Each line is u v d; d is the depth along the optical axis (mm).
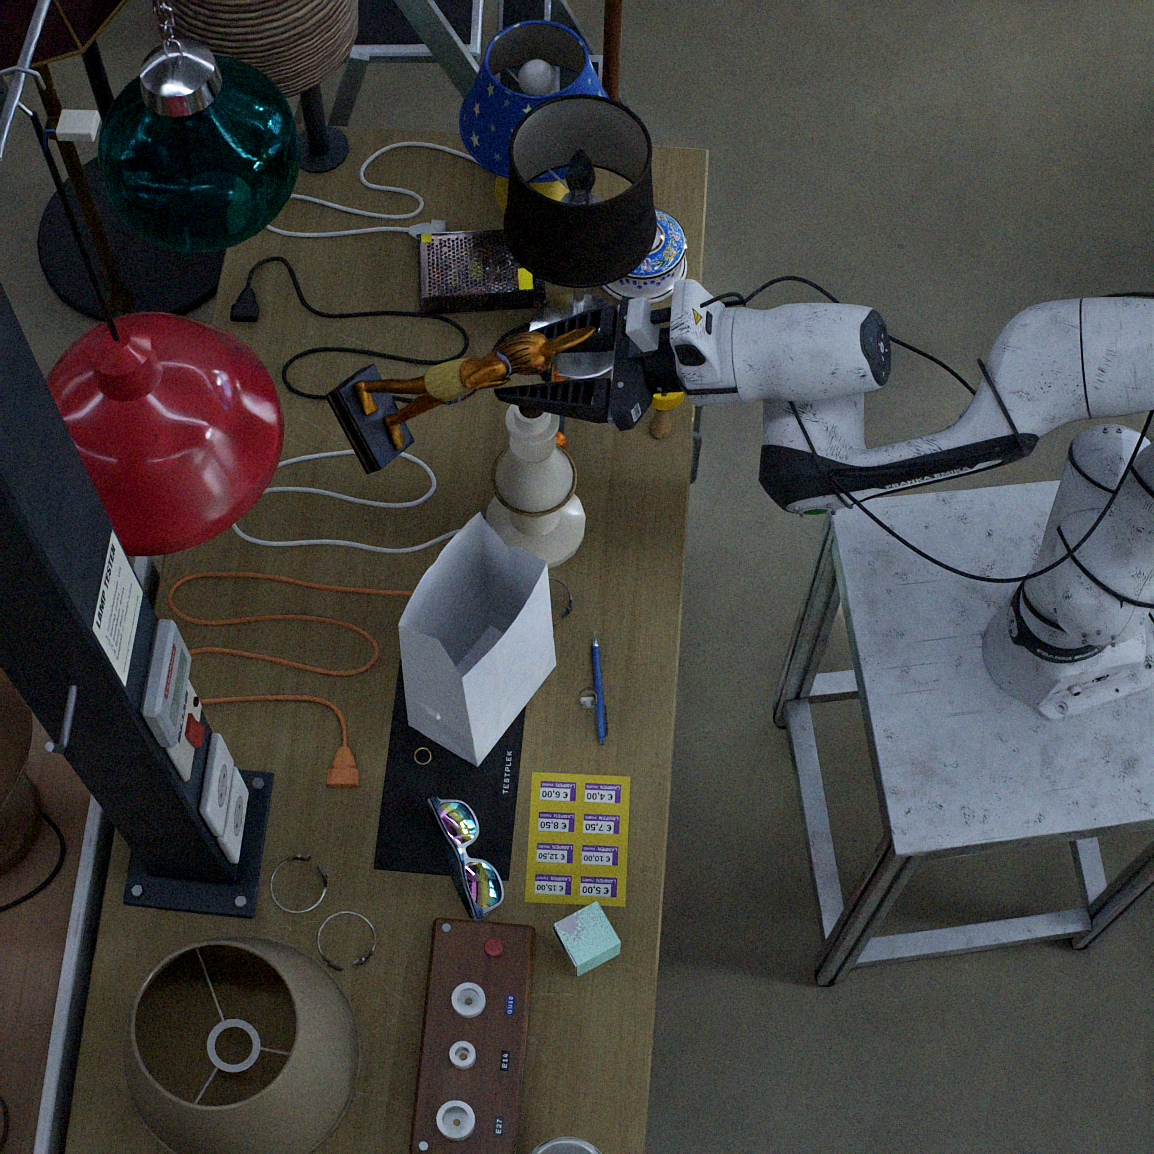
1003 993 2837
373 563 2196
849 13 3671
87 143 3529
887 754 2231
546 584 1924
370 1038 1960
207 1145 1846
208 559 2198
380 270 2371
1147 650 2278
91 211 2423
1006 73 3610
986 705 2257
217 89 1694
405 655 1921
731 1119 2757
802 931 2882
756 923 2887
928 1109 2761
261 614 2168
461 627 2079
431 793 2075
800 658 2743
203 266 3377
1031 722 2248
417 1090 1904
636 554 2202
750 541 3166
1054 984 2842
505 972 1957
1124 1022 2815
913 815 2198
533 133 2039
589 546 2206
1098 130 3552
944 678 2272
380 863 2040
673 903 2901
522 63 2311
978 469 1696
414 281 2364
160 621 1592
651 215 2050
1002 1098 2767
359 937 2007
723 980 2849
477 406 2286
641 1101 1932
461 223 2402
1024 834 2187
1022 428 1645
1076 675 2190
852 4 3682
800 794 2837
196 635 2156
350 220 2404
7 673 1483
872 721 2248
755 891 2909
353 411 1802
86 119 1299
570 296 2336
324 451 2259
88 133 1295
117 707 1531
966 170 3504
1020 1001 2832
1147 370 1596
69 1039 1981
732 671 3066
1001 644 2236
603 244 2005
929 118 3557
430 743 2100
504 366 1700
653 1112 2762
